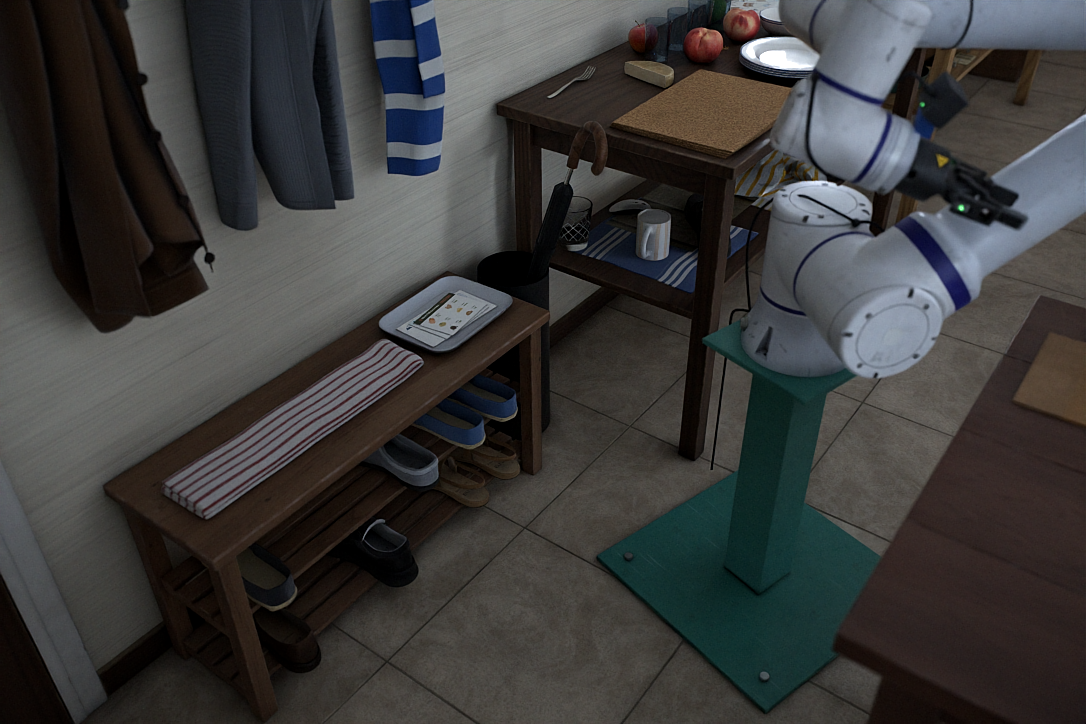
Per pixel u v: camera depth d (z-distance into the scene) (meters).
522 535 2.168
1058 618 1.041
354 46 1.777
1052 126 4.086
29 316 1.442
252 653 1.683
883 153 1.227
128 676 1.855
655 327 2.854
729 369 2.680
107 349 1.571
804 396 1.593
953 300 1.371
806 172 2.632
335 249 1.920
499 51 2.123
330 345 1.980
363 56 1.804
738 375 2.657
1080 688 0.970
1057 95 4.385
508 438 2.351
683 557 2.095
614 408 2.540
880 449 2.401
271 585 1.729
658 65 2.278
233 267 1.725
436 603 2.011
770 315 1.632
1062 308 1.544
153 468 1.676
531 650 1.913
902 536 1.140
